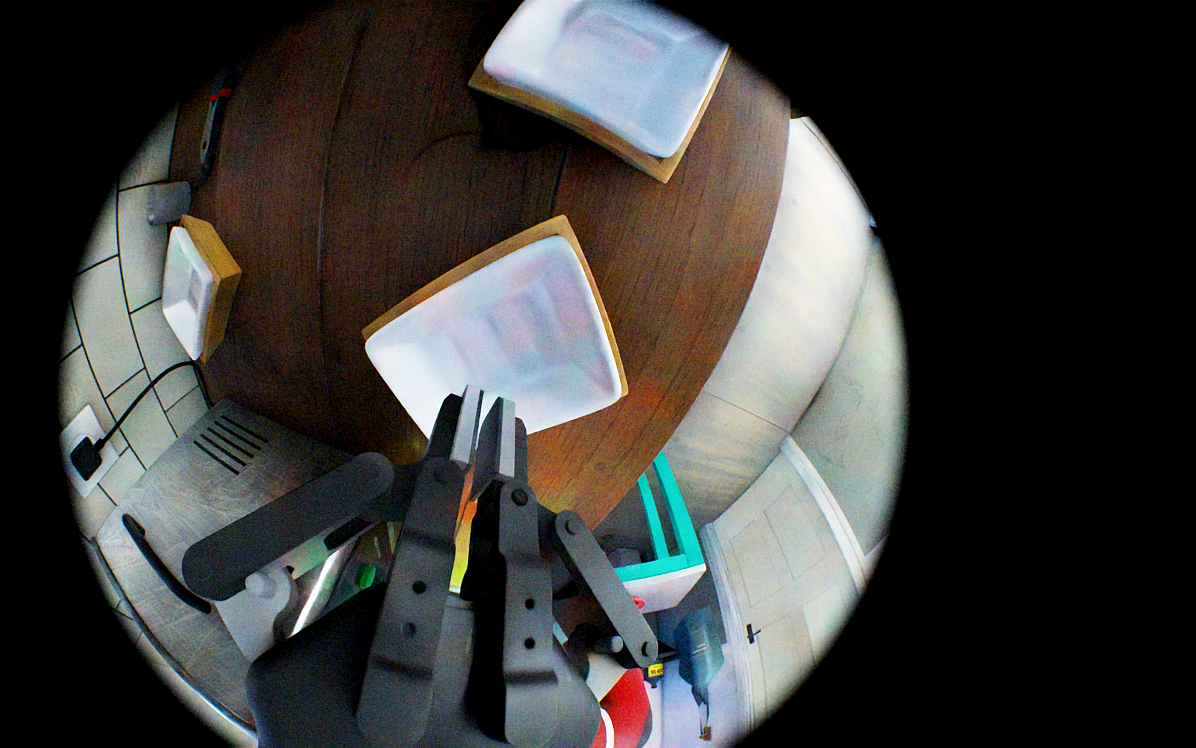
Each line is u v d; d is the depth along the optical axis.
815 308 0.640
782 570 0.766
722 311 0.129
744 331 0.850
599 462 0.214
